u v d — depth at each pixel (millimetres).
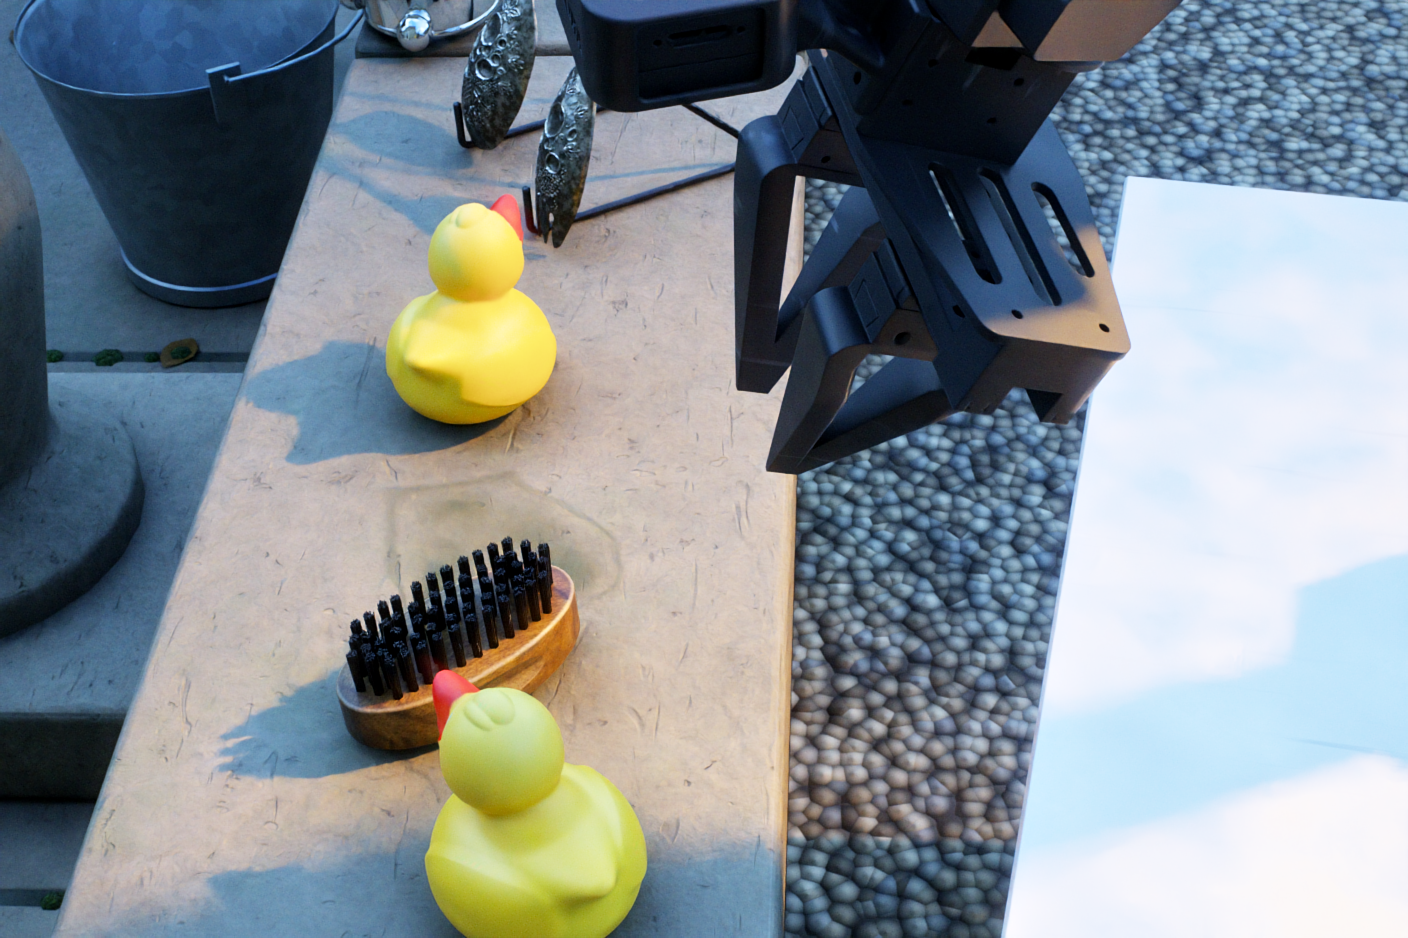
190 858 753
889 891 1298
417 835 757
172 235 1883
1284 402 863
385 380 955
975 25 457
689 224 1037
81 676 1464
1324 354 886
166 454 1640
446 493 895
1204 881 685
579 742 787
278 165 1861
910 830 1333
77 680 1462
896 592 1493
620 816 706
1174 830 701
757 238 553
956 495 1567
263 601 850
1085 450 846
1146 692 747
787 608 841
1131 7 455
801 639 1462
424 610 792
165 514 1588
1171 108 1954
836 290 512
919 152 491
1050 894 683
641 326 977
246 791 776
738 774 772
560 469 904
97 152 1828
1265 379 875
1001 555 1517
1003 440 1611
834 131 533
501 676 784
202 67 2022
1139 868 690
